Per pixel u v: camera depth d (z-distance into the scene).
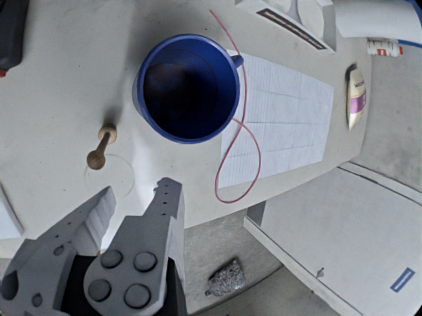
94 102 0.161
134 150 0.200
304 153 0.382
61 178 0.164
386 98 0.533
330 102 0.383
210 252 1.772
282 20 0.209
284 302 2.429
